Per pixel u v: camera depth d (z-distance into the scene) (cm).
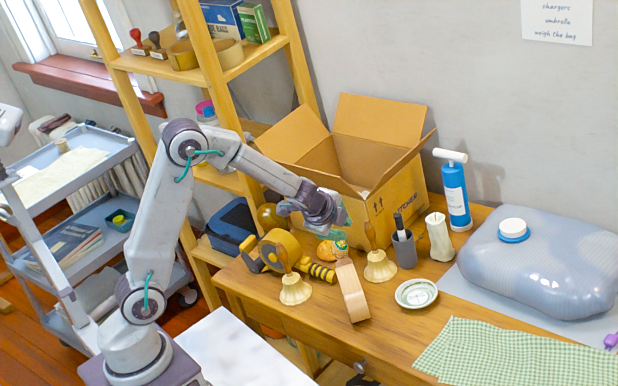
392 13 185.0
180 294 307.6
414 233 193.6
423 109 192.2
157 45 213.1
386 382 171.0
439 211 198.7
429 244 188.5
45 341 319.0
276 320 193.1
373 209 183.6
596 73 157.3
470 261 167.5
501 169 188.9
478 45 172.9
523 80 170.0
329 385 231.5
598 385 142.5
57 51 349.7
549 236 165.6
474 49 174.3
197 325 181.5
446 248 180.5
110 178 307.9
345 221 157.1
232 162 128.7
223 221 251.1
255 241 196.6
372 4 187.9
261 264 195.1
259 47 204.1
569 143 171.1
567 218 170.1
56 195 255.8
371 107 203.1
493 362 152.8
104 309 288.8
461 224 188.4
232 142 127.2
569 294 152.2
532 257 161.3
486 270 164.0
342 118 209.4
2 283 361.5
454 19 173.5
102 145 281.7
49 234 296.4
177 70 203.6
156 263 131.4
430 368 155.5
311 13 204.5
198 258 262.8
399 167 183.8
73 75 320.8
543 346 152.3
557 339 154.1
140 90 290.0
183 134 122.5
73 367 300.9
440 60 182.8
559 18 155.9
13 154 385.9
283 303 183.2
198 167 230.2
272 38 207.2
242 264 200.9
